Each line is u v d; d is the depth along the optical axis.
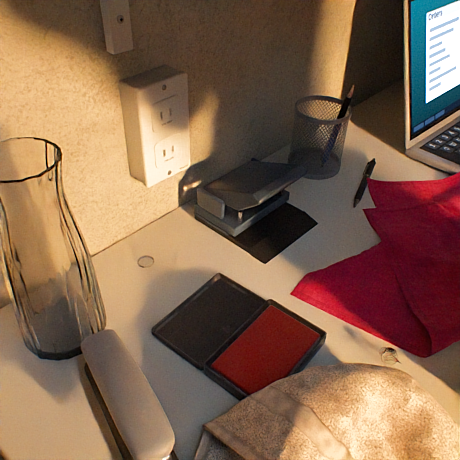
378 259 0.587
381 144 0.816
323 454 0.365
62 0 0.421
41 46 0.426
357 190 0.699
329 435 0.368
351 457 0.371
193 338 0.492
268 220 0.637
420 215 0.654
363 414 0.376
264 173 0.607
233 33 0.595
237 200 0.578
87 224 0.560
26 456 0.401
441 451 0.371
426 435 0.376
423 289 0.556
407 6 0.685
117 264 0.576
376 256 0.589
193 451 0.407
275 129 0.764
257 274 0.570
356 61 0.857
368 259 0.584
